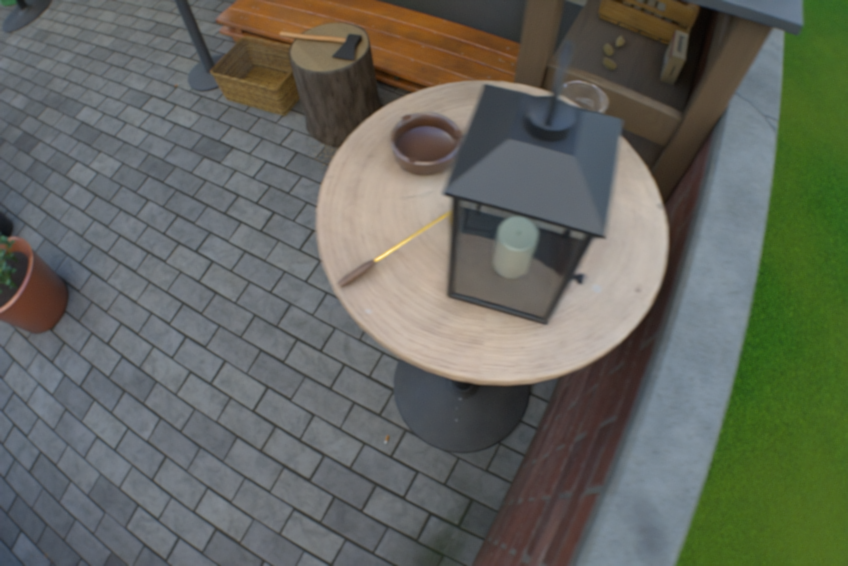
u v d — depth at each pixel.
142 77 2.421
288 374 1.754
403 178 0.760
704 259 0.708
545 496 0.966
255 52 2.470
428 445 1.659
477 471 1.624
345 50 1.830
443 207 0.738
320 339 1.811
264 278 1.911
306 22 2.345
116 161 2.171
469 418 1.673
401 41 2.269
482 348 0.650
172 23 2.623
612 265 0.701
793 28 0.590
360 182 0.756
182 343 1.797
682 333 0.659
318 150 2.171
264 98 2.307
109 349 1.778
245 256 1.951
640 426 0.607
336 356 1.783
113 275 1.912
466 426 1.665
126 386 1.719
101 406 1.684
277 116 2.264
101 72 2.463
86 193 2.094
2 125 2.328
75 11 2.777
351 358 1.781
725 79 0.775
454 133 0.766
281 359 1.778
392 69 2.183
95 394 1.702
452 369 0.638
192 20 2.068
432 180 0.758
